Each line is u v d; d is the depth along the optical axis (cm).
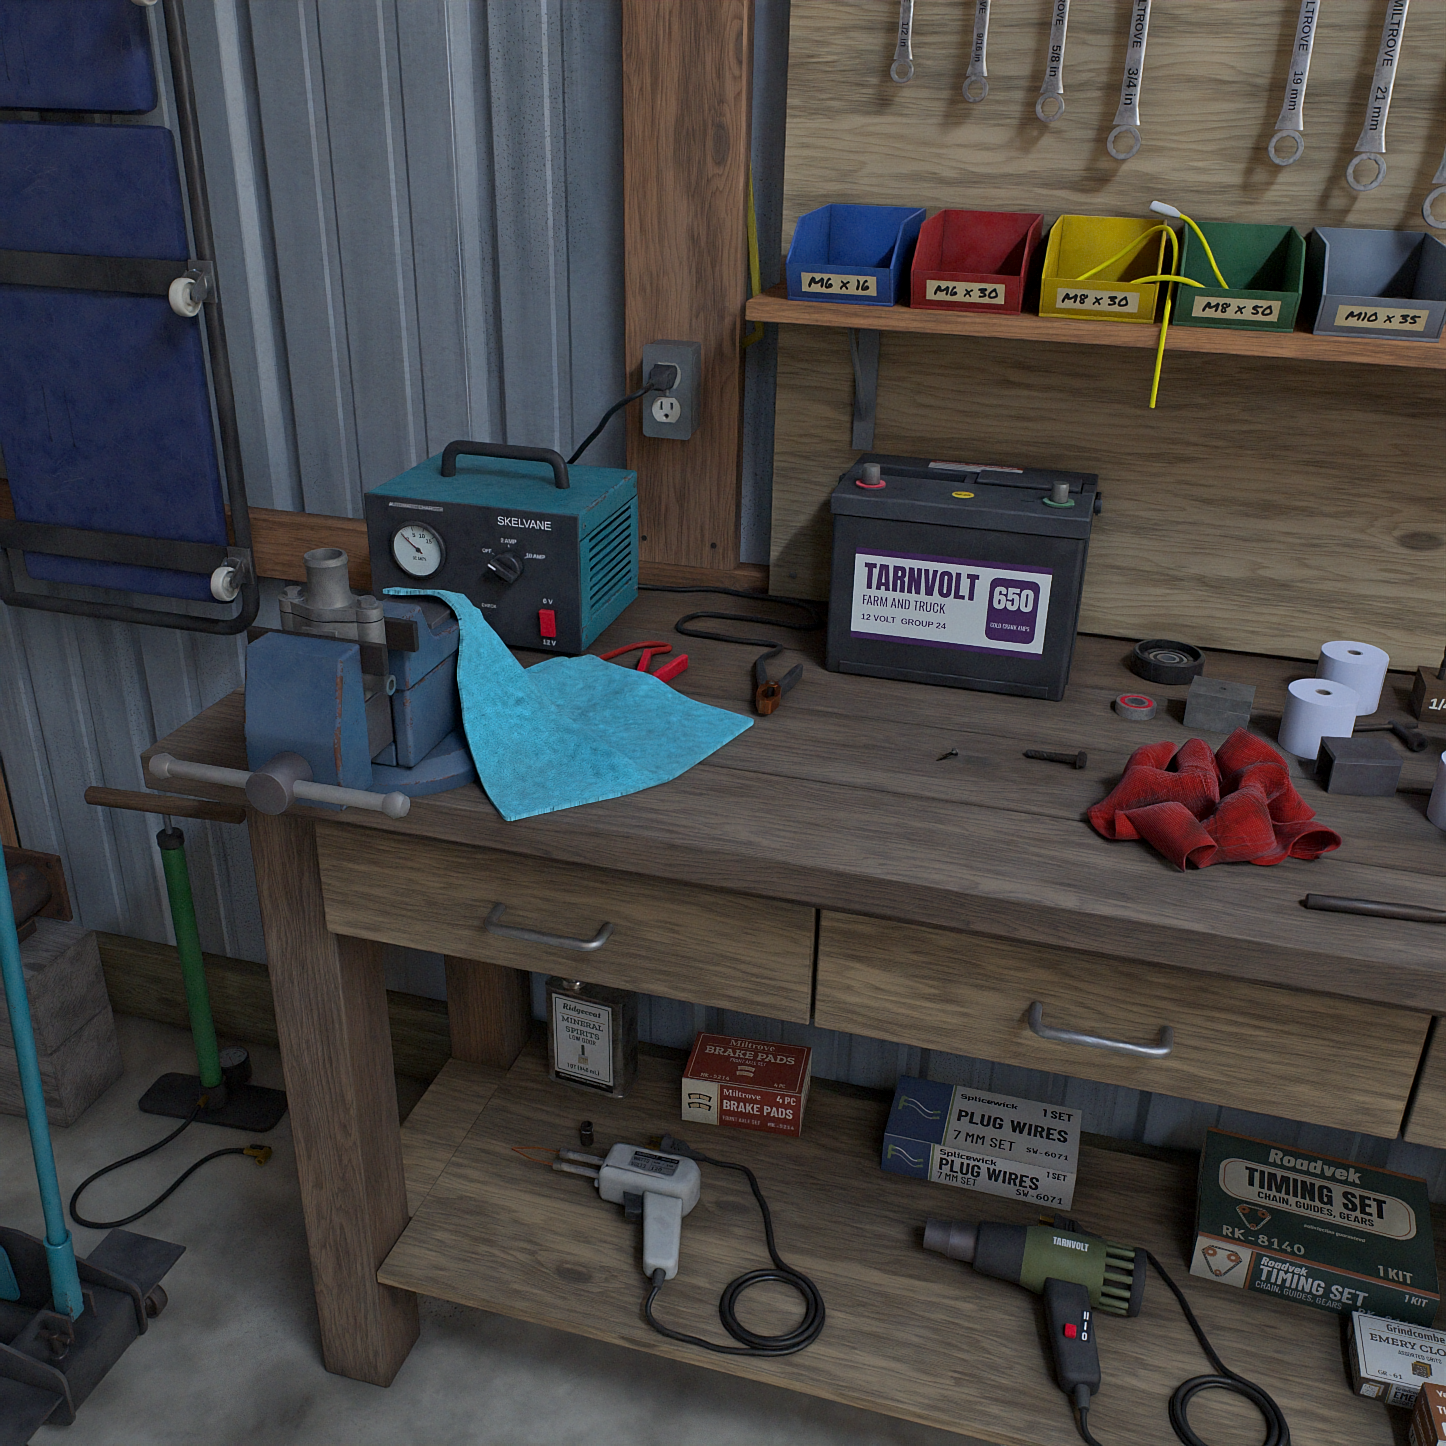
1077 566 141.7
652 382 157.1
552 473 162.9
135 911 235.9
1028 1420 151.2
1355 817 127.1
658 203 159.6
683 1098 190.7
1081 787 131.3
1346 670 144.8
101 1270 176.0
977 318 134.1
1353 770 129.8
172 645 210.4
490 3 159.5
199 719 140.9
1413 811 128.3
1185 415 151.5
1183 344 129.9
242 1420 172.2
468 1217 175.7
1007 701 148.2
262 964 231.9
